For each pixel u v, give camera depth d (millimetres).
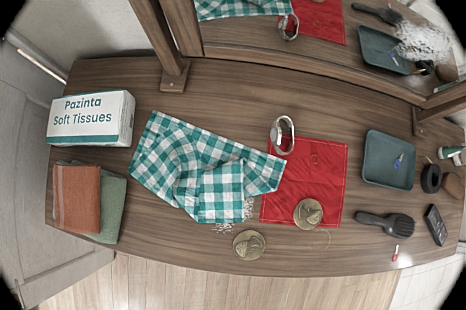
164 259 487
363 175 486
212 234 494
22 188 553
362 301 1264
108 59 541
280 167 508
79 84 534
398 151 511
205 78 532
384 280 1279
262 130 519
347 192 504
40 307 1220
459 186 461
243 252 482
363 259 484
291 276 483
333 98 528
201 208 493
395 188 482
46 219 492
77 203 439
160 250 489
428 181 471
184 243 492
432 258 477
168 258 487
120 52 557
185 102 526
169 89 514
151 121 520
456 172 507
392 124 523
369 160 508
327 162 510
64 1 298
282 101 526
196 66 536
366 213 482
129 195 503
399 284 1268
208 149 513
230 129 519
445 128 524
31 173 605
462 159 460
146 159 509
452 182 464
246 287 1292
